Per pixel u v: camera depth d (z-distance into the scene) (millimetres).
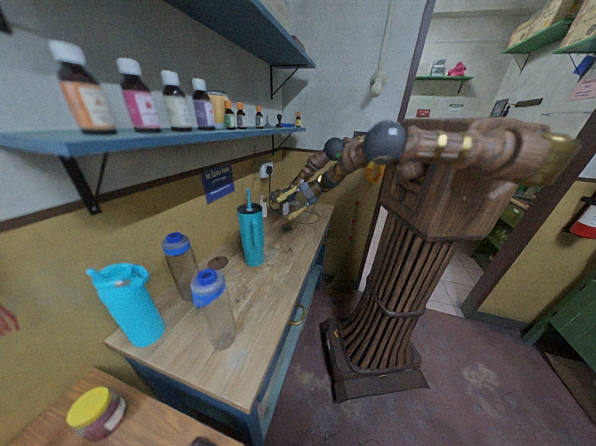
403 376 1083
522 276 1310
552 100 2031
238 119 653
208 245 833
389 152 397
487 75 2936
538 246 1198
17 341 362
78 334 452
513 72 2707
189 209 700
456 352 1343
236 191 956
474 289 1547
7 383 359
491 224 591
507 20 2634
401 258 736
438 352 1337
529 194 1995
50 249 384
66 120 372
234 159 895
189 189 684
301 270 785
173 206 635
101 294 398
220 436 398
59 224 390
